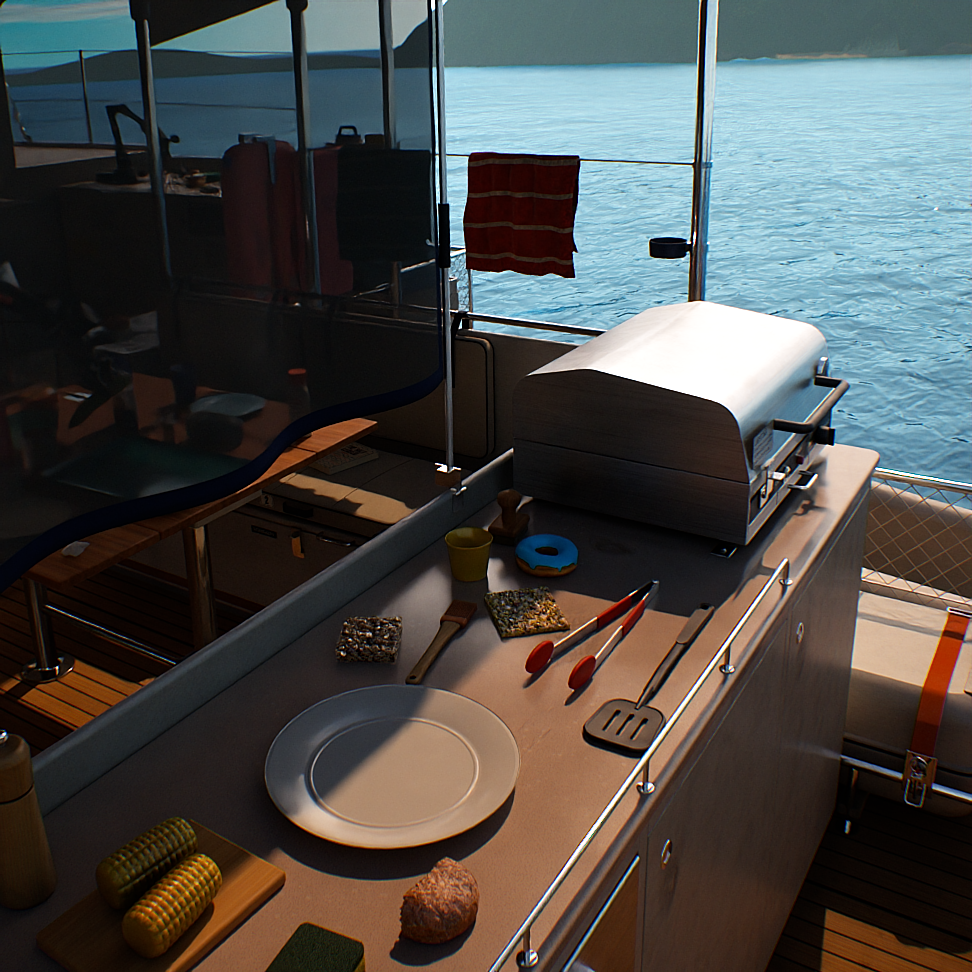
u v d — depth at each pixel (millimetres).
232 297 1258
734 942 1608
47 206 1089
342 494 2979
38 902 988
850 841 2269
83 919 956
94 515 1199
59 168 1091
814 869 2195
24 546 1114
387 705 1267
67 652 3097
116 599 3395
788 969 1956
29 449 1112
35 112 1061
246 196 1273
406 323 1575
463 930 944
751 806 1562
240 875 1005
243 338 1287
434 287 1640
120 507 1218
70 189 1103
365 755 1187
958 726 2148
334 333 1503
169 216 1170
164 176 1156
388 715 1256
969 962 1950
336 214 1462
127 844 984
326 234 1460
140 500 1230
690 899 1344
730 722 1381
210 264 1219
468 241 3090
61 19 1059
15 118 1044
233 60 1219
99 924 950
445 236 1647
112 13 1085
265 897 989
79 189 1109
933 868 2182
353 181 1465
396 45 1458
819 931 2039
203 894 942
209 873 958
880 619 2474
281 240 1393
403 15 1458
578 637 1412
